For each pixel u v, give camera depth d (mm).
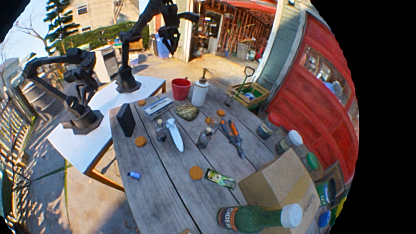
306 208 121
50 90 326
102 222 736
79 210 764
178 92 529
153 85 822
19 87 1027
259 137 424
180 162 353
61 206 739
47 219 581
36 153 1094
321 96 740
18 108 1080
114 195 918
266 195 191
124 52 545
